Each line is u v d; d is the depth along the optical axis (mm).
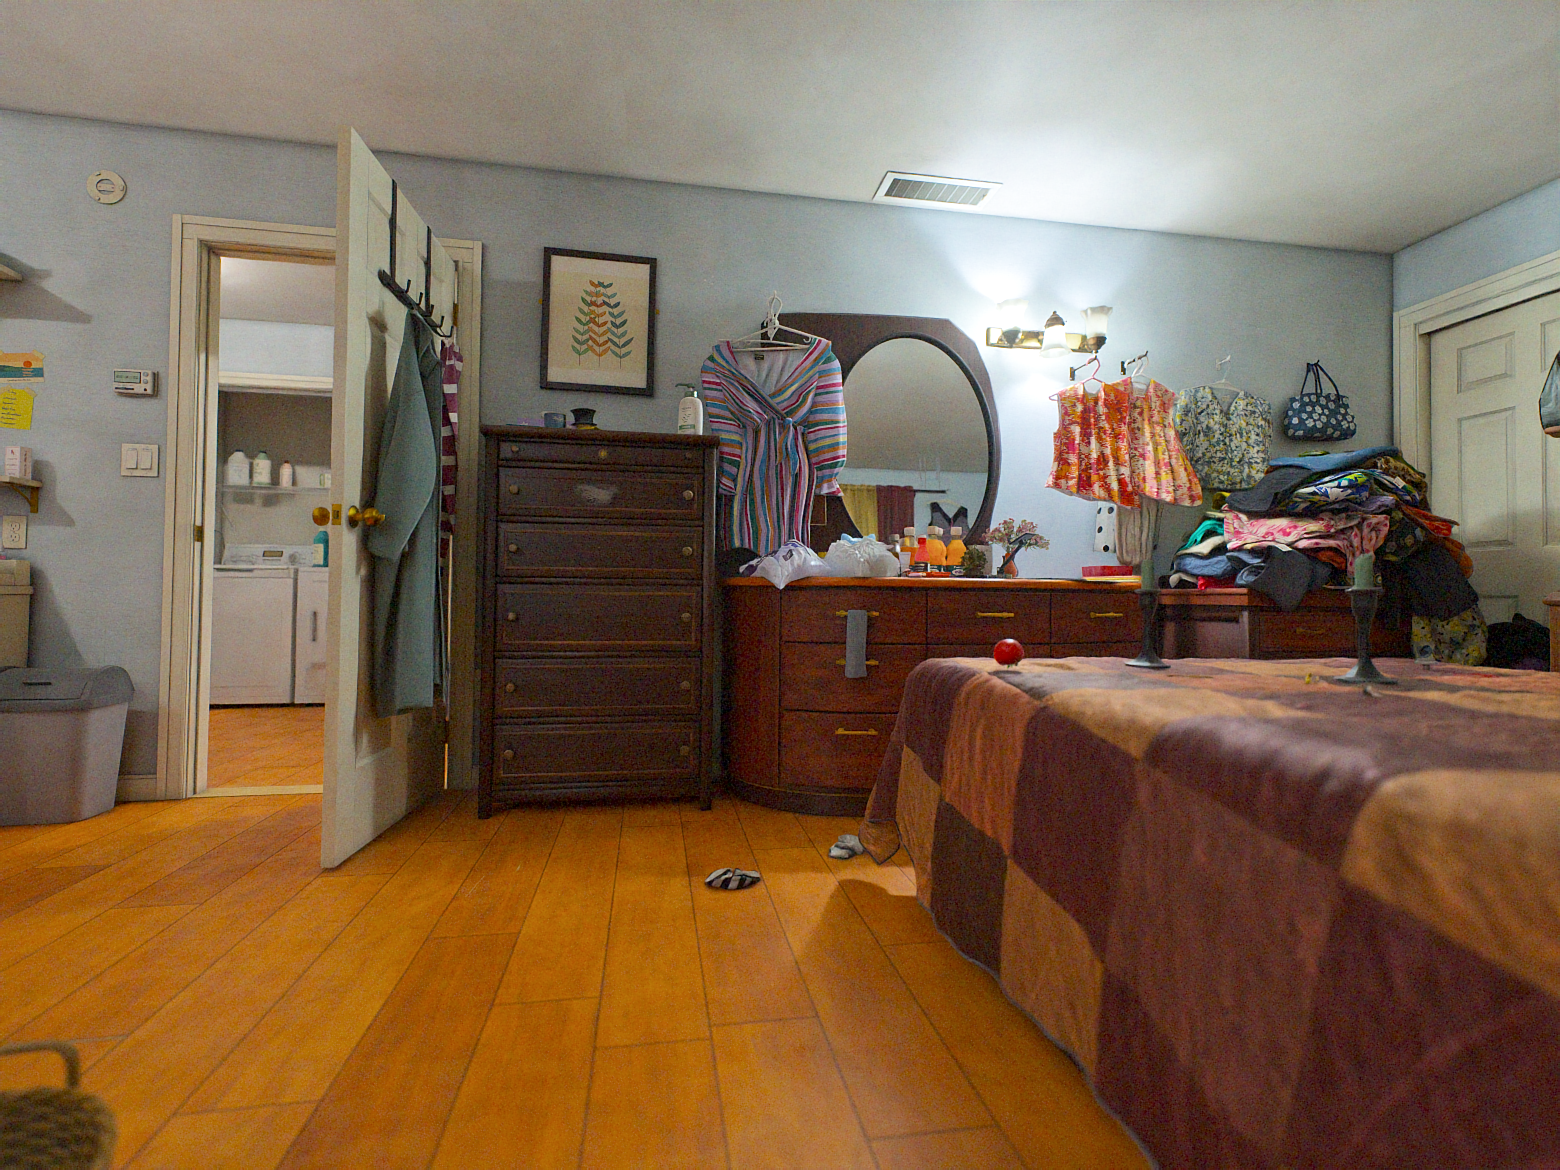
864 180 3098
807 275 3217
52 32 2346
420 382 2286
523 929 1710
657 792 2648
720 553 3128
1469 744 846
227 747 3688
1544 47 2346
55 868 2070
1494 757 780
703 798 2667
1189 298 3525
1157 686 1372
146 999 1410
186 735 2775
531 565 2588
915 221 3305
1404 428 3636
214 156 2839
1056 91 2550
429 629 2286
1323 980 729
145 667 2763
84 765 2493
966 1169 1007
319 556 5118
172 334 2786
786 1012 1379
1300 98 2580
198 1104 1123
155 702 2766
